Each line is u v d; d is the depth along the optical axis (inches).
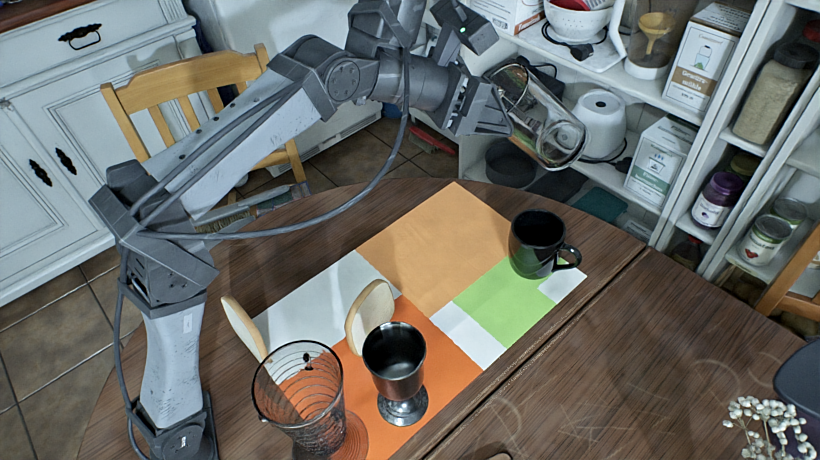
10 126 59.95
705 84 45.48
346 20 78.05
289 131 20.22
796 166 42.16
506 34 59.33
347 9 77.09
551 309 33.92
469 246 37.86
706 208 52.10
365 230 39.61
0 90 57.17
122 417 30.83
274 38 71.72
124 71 64.93
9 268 68.85
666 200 55.14
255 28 69.05
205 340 34.01
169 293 19.67
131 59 64.71
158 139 73.26
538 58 71.04
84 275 76.99
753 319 32.53
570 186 77.77
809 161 41.83
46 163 64.55
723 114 44.61
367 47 21.92
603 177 60.30
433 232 38.92
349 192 42.53
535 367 31.31
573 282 35.18
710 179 55.01
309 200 42.20
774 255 50.02
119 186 18.92
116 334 22.25
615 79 51.88
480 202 40.75
